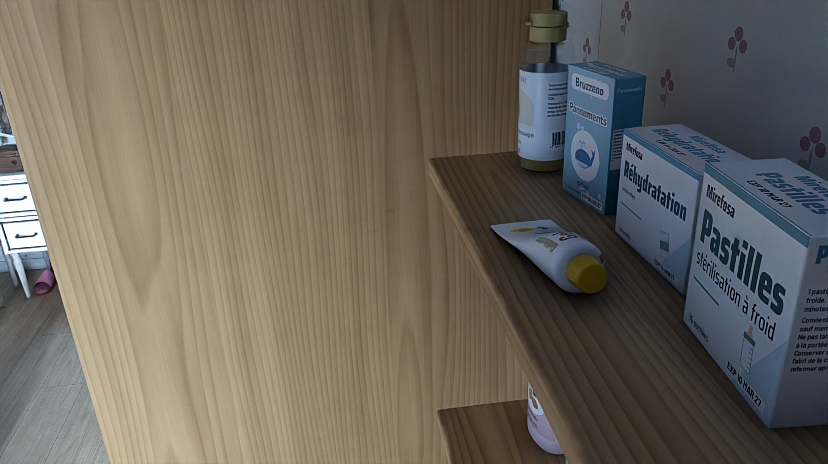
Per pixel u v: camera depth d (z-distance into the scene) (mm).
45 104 734
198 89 749
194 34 726
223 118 766
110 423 909
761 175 293
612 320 350
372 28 748
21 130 741
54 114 739
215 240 824
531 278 394
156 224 805
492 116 808
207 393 911
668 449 264
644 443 267
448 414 713
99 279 824
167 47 727
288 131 782
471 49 772
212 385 907
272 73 753
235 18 725
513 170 565
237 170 792
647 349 325
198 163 783
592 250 368
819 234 238
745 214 278
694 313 332
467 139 815
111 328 852
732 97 464
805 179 286
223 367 898
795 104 402
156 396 902
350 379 933
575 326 346
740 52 450
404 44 760
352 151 802
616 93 437
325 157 800
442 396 967
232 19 725
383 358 927
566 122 499
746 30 441
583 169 487
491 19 762
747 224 277
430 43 763
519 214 480
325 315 887
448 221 856
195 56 735
